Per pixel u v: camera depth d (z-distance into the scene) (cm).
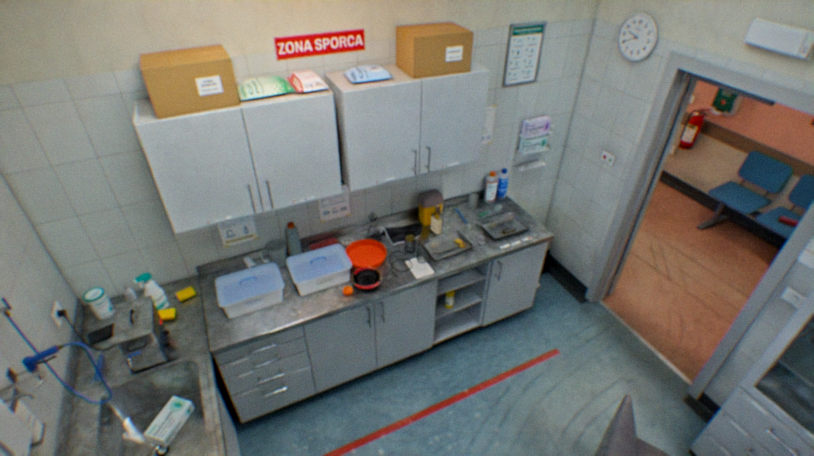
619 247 352.7
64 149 207.6
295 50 231.2
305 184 241.3
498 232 319.4
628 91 300.9
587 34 315.4
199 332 241.5
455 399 309.5
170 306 256.3
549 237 317.0
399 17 247.3
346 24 236.3
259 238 284.4
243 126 208.9
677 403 308.9
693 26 250.8
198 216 223.2
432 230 316.5
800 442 208.4
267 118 212.1
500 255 301.9
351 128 235.5
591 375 326.9
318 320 261.0
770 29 212.8
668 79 271.4
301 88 217.1
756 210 470.3
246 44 219.5
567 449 281.9
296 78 222.1
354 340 286.3
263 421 293.5
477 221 330.1
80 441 190.7
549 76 320.8
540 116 338.2
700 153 511.4
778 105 427.1
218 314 252.3
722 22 236.3
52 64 188.3
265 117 211.4
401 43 243.7
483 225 326.0
